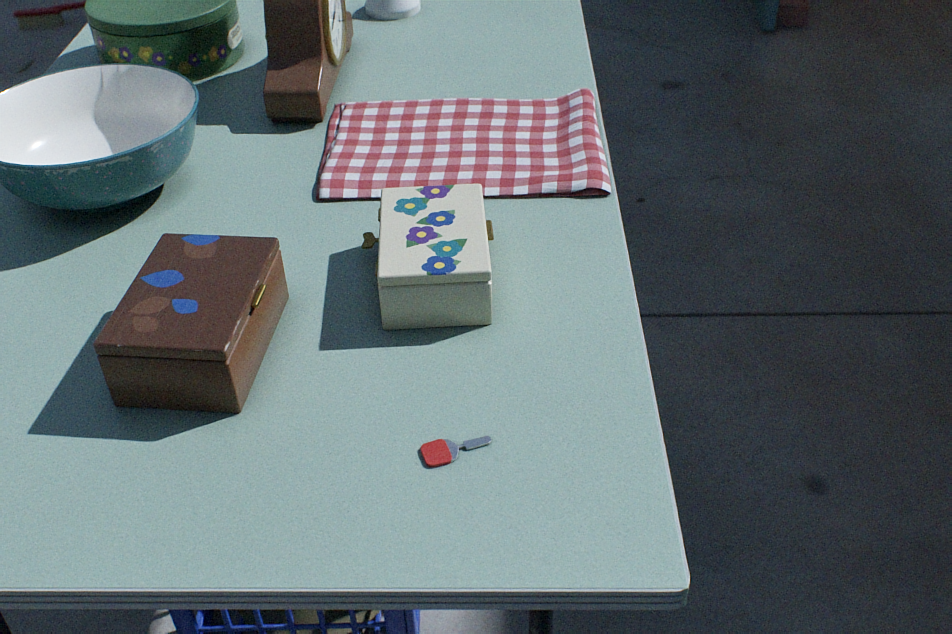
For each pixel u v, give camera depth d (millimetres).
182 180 1084
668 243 2251
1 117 1052
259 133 1167
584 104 1159
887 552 1549
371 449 749
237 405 779
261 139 1155
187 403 783
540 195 1034
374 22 1434
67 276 943
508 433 759
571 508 698
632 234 2284
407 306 847
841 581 1508
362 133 1146
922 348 1935
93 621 1489
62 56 1367
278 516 700
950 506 1618
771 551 1557
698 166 2525
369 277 928
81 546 683
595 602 652
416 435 760
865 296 2073
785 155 2558
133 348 750
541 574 654
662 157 2568
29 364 841
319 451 749
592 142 1096
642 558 662
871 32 3177
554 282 913
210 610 1485
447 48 1351
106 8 1277
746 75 2948
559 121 1154
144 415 787
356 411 783
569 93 1195
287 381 814
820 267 2160
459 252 851
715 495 1651
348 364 829
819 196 2393
